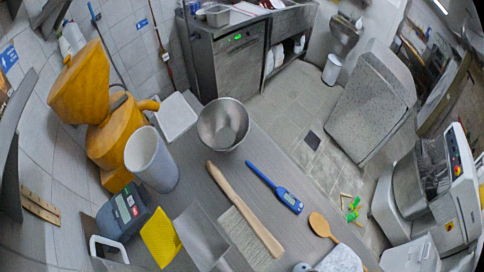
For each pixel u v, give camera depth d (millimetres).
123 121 458
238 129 491
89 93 293
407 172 641
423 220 471
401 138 1481
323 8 1548
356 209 1117
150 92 1433
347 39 1323
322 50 1949
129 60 1071
